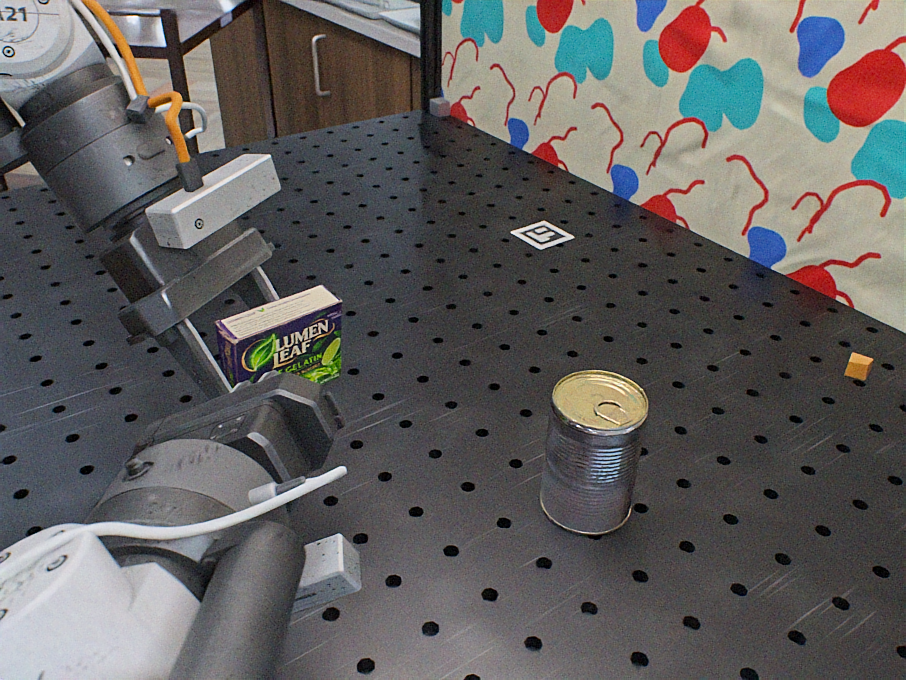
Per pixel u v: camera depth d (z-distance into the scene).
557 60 1.224
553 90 1.252
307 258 1.024
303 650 0.551
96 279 0.970
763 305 0.945
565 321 0.908
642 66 1.091
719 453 0.726
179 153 0.477
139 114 0.498
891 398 0.799
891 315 0.907
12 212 1.122
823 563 0.622
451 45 1.436
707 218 1.080
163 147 0.519
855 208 0.903
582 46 1.172
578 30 1.169
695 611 0.583
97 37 1.660
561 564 0.617
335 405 0.464
